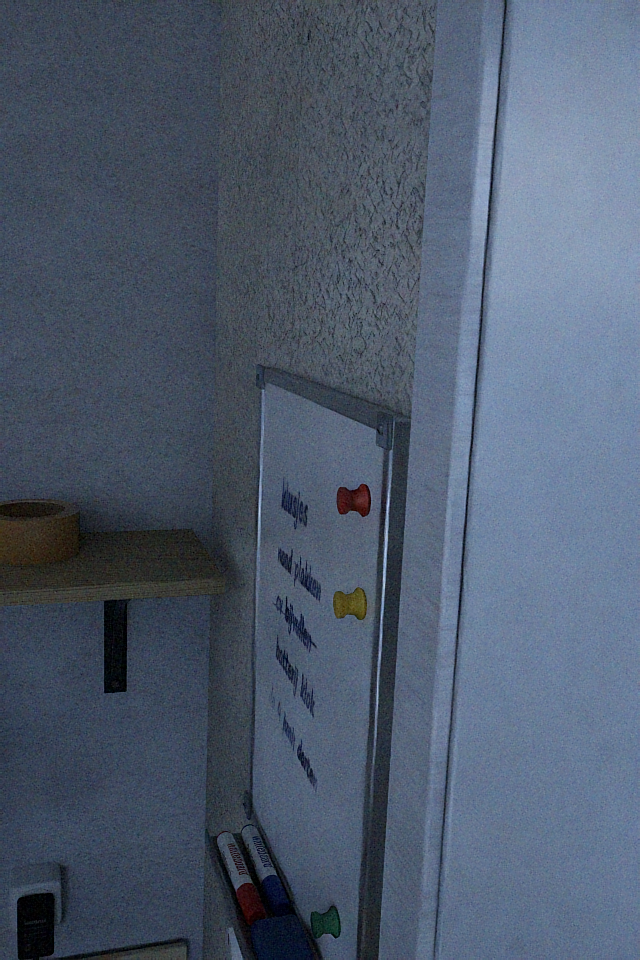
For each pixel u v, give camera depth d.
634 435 0.524
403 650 0.569
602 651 0.547
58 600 0.961
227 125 1.075
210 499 1.206
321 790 0.736
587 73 0.473
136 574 1.008
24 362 1.107
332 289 0.725
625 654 0.553
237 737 1.087
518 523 0.514
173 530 1.191
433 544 0.525
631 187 0.493
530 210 0.479
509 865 0.559
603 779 0.566
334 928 0.696
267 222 0.911
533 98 0.468
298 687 0.793
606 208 0.491
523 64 0.463
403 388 0.593
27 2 1.034
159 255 1.127
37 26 1.042
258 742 0.935
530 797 0.554
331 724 0.708
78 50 1.058
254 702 0.945
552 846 0.565
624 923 0.594
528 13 0.458
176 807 1.279
